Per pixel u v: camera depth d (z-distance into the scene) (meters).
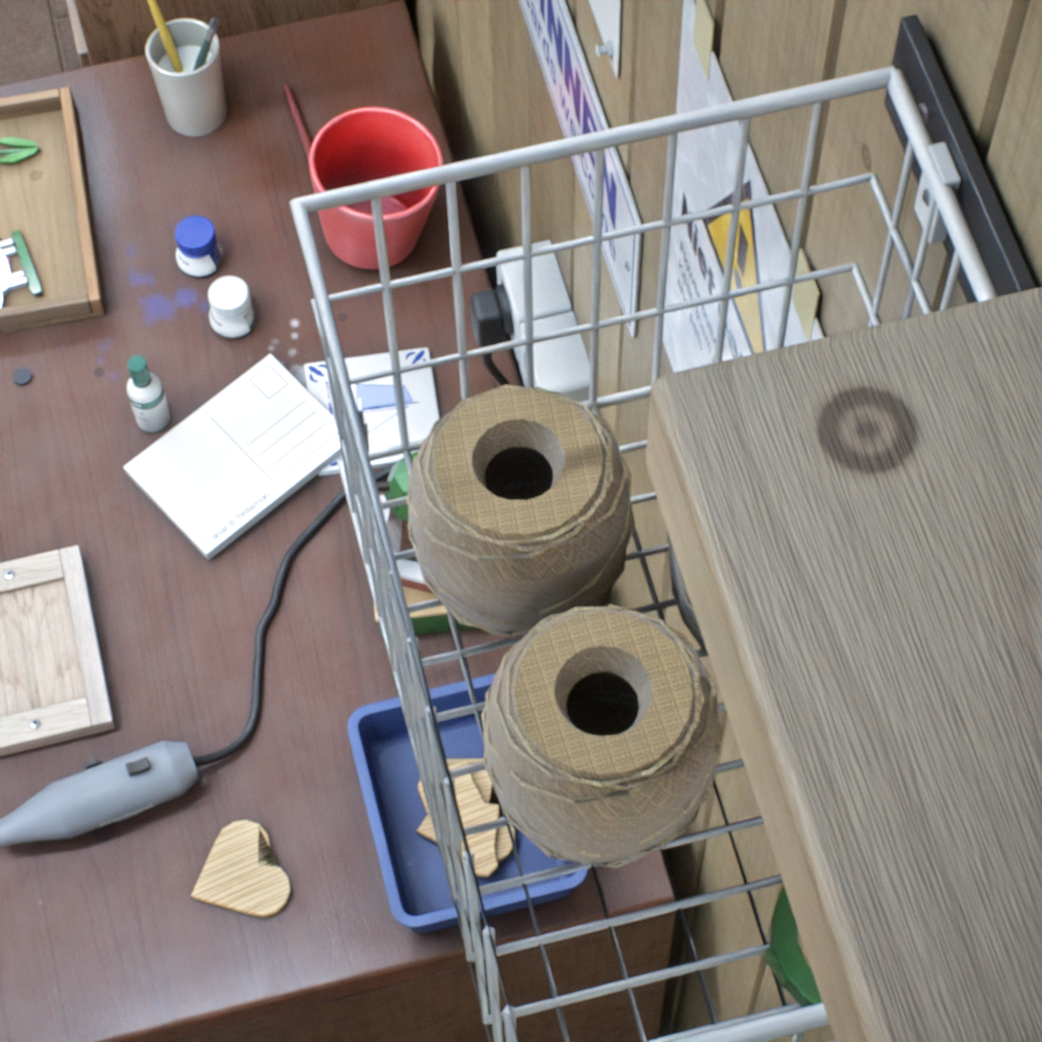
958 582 0.226
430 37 2.114
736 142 1.034
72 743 1.691
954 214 0.717
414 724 0.766
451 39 1.969
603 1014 1.849
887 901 0.211
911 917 0.210
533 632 0.757
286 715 1.698
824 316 0.962
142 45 2.108
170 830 1.658
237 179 1.925
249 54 1.987
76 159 1.907
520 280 1.655
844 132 0.870
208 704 1.704
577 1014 1.829
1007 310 0.241
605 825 0.742
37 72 3.122
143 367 1.743
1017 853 0.213
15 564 1.742
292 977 1.606
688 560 0.239
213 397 1.827
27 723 1.681
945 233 0.747
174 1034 1.608
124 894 1.637
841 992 0.213
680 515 0.238
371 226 1.795
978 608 0.225
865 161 0.852
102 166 1.934
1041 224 0.687
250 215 1.908
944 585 0.226
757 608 0.225
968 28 0.711
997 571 0.227
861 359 0.238
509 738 0.741
